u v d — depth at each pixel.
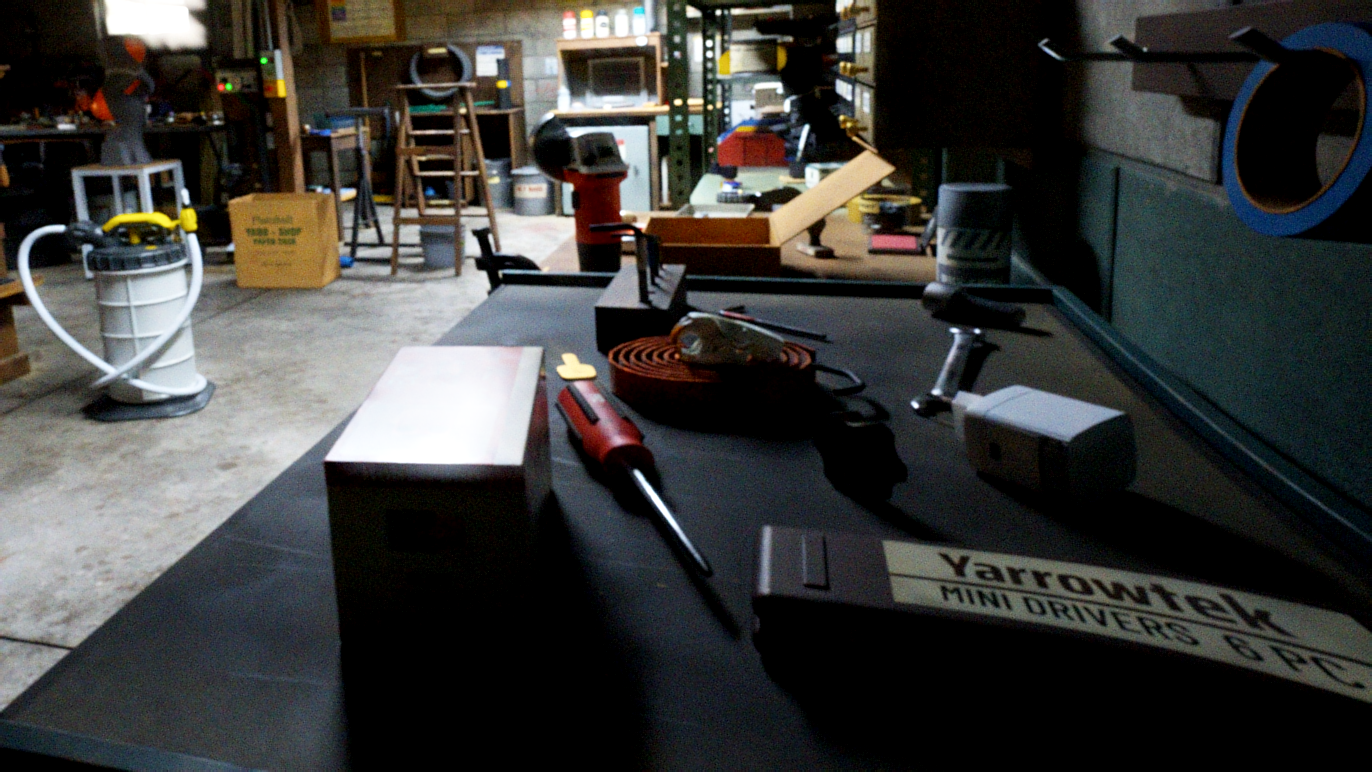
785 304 0.814
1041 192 1.103
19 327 4.006
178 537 2.120
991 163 1.360
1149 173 0.793
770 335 0.592
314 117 5.677
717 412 0.570
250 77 5.106
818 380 0.624
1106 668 0.305
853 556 0.360
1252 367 0.626
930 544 0.366
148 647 0.364
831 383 0.618
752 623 0.349
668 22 1.869
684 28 1.862
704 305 0.821
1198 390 0.700
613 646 0.352
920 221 1.692
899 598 0.331
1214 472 0.477
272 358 3.402
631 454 0.473
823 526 0.433
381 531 0.348
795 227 1.222
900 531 0.426
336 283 4.552
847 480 0.461
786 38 6.224
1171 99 0.736
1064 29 1.007
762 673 0.333
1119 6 0.846
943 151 1.758
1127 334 0.833
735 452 0.517
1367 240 0.374
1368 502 0.539
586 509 0.458
